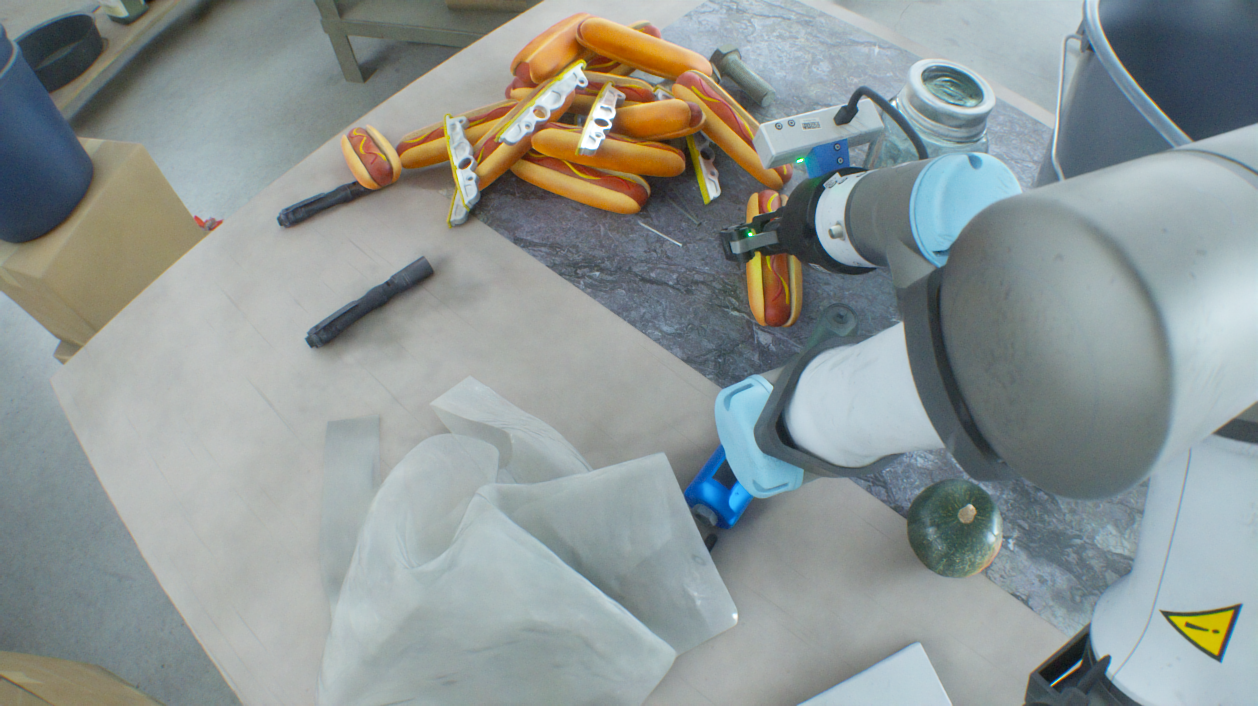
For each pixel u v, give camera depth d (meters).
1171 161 0.132
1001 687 0.412
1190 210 0.116
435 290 0.598
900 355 0.211
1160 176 0.126
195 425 0.533
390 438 0.525
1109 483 0.125
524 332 0.573
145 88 2.146
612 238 0.622
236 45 2.233
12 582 1.208
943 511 0.434
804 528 0.481
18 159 0.790
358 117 1.941
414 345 0.569
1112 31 0.442
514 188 0.658
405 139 0.662
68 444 1.392
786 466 0.321
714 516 0.458
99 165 0.978
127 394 0.550
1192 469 0.183
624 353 0.560
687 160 0.673
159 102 2.085
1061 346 0.122
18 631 1.152
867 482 0.496
